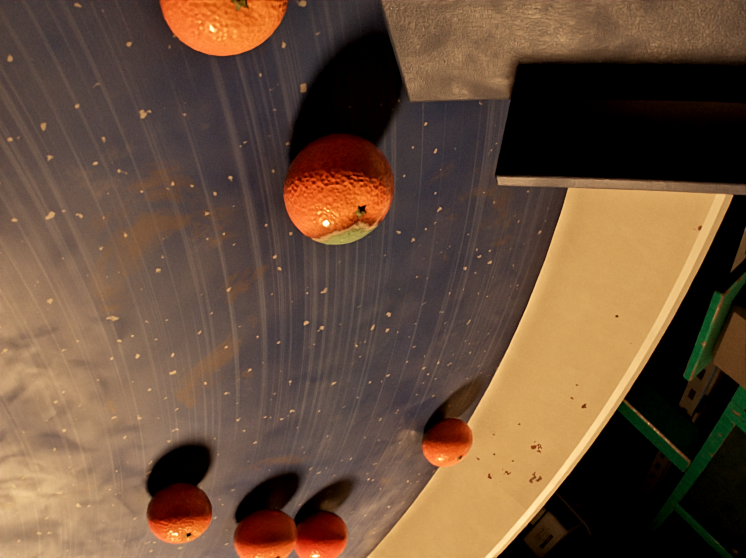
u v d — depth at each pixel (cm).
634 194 44.0
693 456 109.4
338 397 46.8
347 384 46.4
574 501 178.6
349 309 41.0
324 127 30.7
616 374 51.8
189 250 30.4
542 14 22.9
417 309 45.7
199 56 24.4
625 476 381.2
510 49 24.8
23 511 33.9
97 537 40.1
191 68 24.5
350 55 28.9
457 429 57.4
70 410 31.6
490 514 65.2
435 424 58.5
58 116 22.2
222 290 33.3
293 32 26.3
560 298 53.4
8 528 34.0
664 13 21.0
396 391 51.5
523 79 25.9
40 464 32.6
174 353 34.0
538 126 26.1
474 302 49.9
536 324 56.3
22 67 20.1
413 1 24.1
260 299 35.5
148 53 23.0
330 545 53.7
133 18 21.7
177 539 38.7
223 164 28.5
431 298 45.9
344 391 46.8
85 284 27.7
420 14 24.6
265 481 48.5
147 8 21.8
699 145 22.8
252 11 20.4
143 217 27.6
